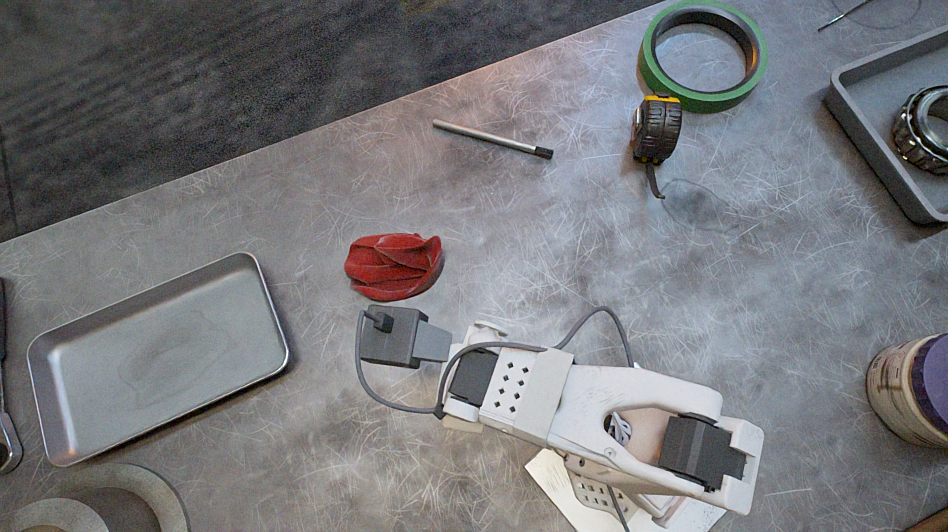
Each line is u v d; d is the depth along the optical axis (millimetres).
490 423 320
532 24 1793
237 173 629
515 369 325
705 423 292
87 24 1820
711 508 501
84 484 519
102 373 548
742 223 600
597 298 576
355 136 641
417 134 641
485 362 335
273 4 1835
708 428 293
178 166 1650
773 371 550
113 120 1704
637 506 488
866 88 646
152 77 1751
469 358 338
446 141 637
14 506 522
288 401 548
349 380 554
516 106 651
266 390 552
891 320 564
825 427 532
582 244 595
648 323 567
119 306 551
